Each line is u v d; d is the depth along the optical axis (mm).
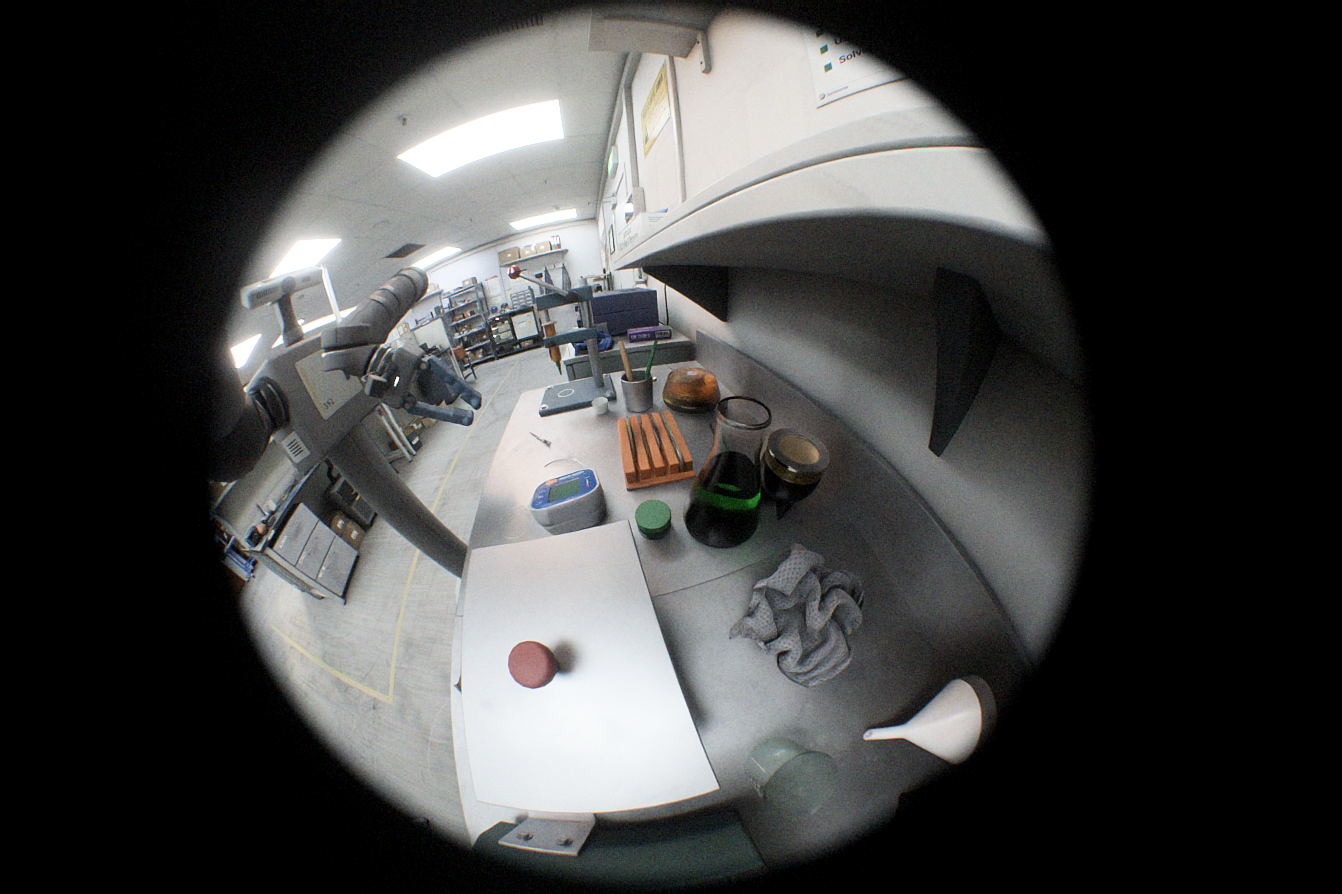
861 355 240
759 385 463
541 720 80
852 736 69
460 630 184
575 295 431
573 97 402
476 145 542
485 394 2904
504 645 119
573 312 4605
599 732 78
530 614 142
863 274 128
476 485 1540
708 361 676
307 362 151
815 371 338
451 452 1895
